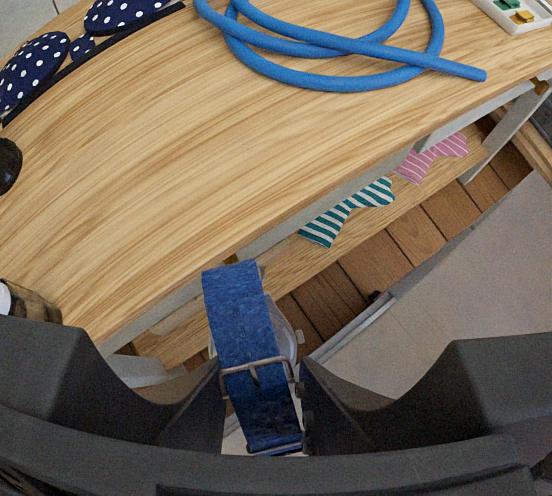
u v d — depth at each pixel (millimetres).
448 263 309
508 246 319
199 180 278
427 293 301
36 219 258
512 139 1055
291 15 336
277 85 308
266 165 286
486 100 347
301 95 307
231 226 271
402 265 1077
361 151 297
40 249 252
